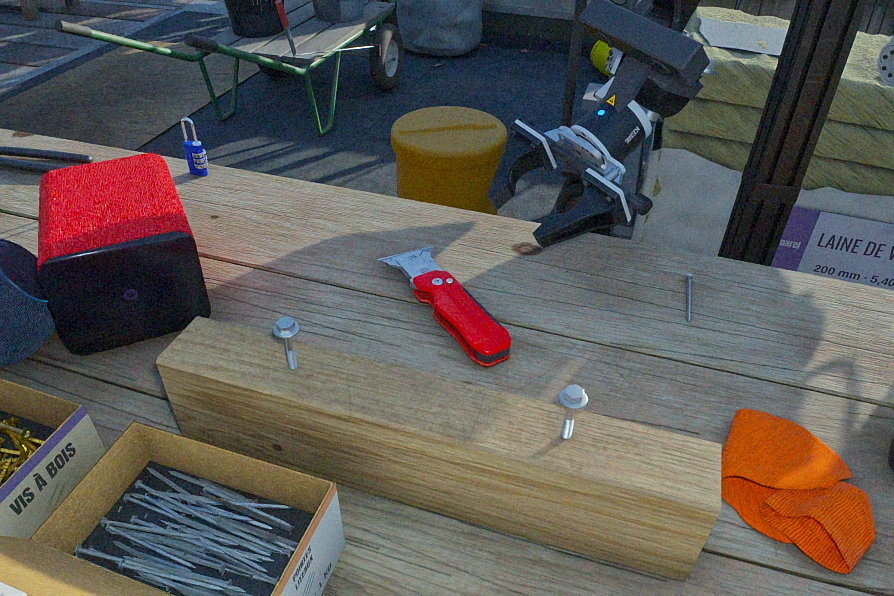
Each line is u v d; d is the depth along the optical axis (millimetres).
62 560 313
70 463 414
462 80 3412
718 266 667
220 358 433
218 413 445
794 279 653
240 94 3213
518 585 398
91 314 514
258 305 603
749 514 436
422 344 566
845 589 396
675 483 363
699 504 353
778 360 559
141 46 2367
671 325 593
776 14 3345
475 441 384
